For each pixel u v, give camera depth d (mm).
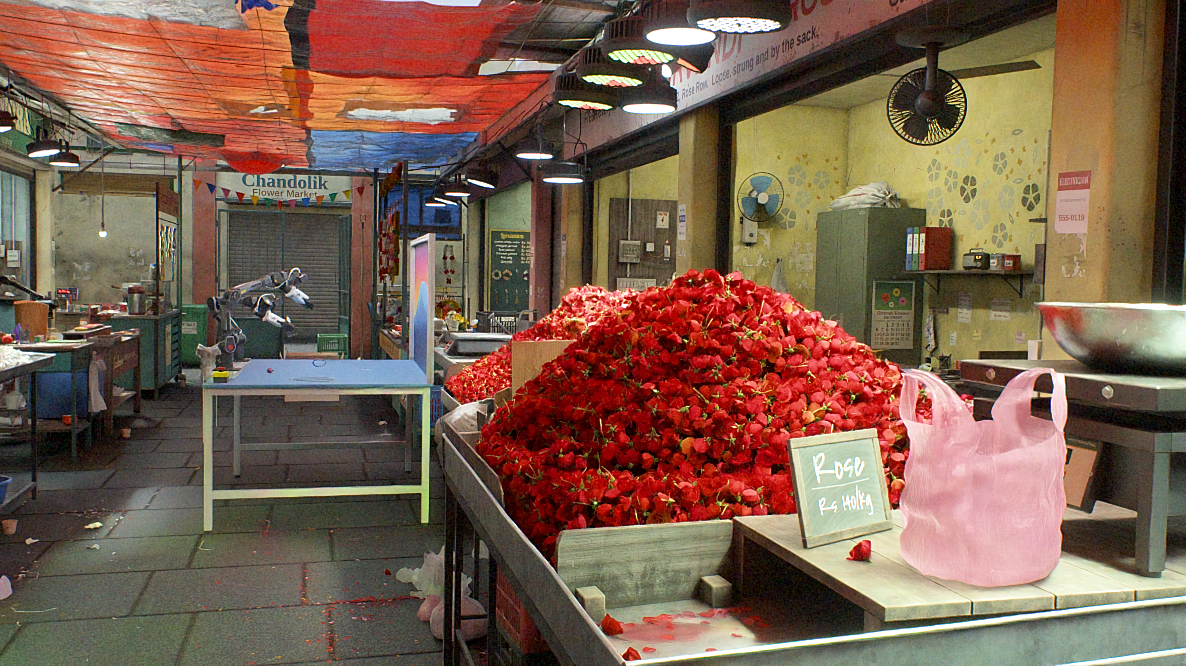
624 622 1454
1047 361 1654
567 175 5580
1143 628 1254
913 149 7673
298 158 11985
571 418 1905
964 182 7069
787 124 8470
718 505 1635
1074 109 2692
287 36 5681
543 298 9233
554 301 9161
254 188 14849
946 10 3525
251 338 14952
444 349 6374
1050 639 1219
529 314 9393
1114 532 1543
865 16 3650
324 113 8432
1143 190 2598
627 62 3753
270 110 8157
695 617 1470
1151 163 2600
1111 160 2573
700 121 5384
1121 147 2574
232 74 6593
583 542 1492
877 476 1532
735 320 1946
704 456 1752
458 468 2325
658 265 8227
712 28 2888
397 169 9067
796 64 4158
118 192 12253
